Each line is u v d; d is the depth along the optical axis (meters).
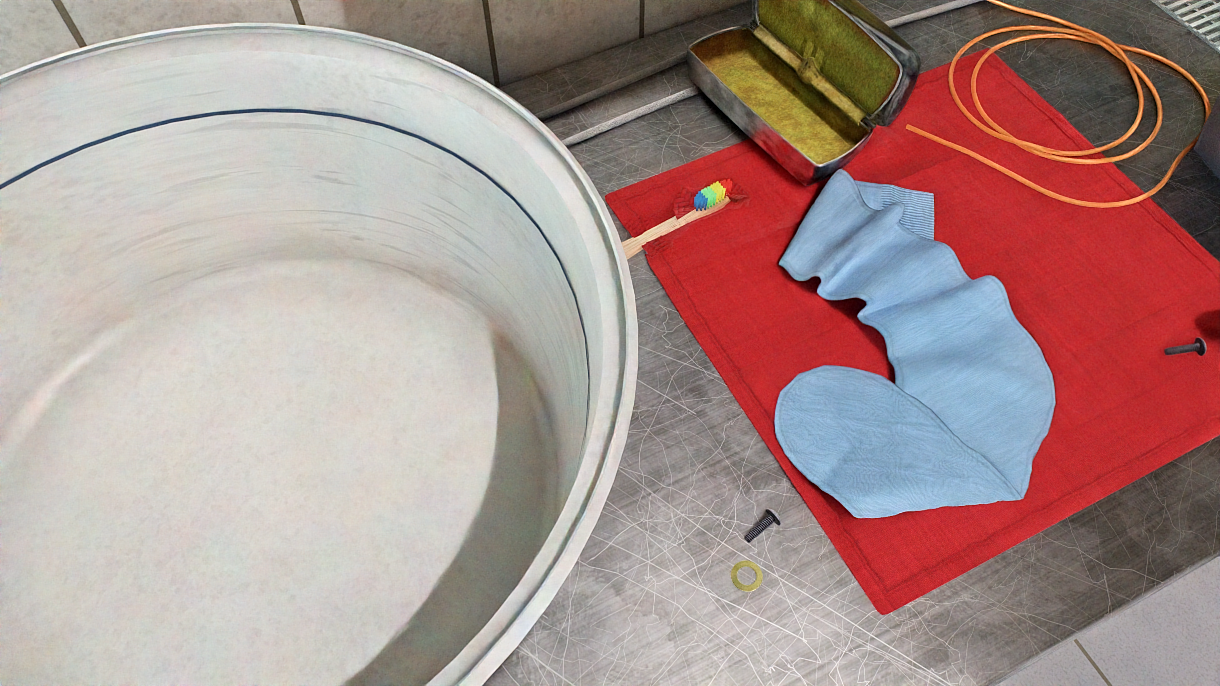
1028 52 0.715
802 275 0.594
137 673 0.472
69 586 0.497
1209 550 0.503
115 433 0.546
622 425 0.368
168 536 0.511
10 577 0.500
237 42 0.502
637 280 0.605
